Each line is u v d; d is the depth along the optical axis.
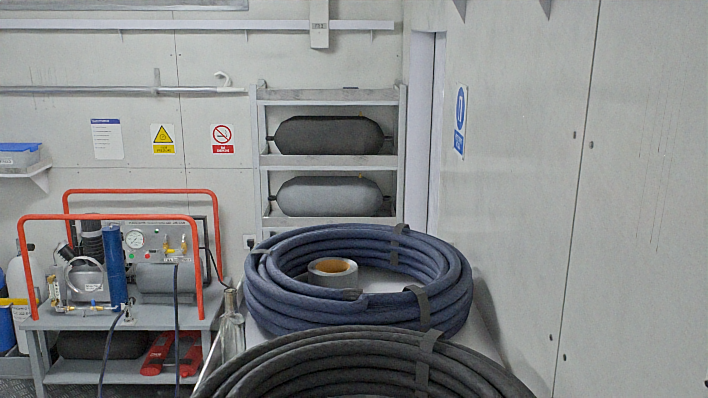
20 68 2.895
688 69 0.480
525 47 0.913
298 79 2.922
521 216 0.934
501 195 1.054
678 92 0.495
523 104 0.923
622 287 0.595
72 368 2.900
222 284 3.017
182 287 2.862
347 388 0.899
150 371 2.829
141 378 2.820
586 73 0.682
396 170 3.026
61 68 2.897
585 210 0.687
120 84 2.922
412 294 1.026
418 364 0.866
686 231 0.483
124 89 2.874
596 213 0.656
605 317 0.634
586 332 0.684
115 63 2.892
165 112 2.965
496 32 1.089
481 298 1.208
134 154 3.027
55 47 2.867
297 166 2.744
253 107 2.660
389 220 2.828
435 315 1.039
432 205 2.612
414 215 2.759
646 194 0.547
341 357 0.889
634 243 0.570
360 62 2.900
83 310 2.733
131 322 2.682
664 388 0.516
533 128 0.874
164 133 2.993
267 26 2.781
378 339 0.902
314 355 0.863
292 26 2.782
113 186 3.075
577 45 0.708
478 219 1.236
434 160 2.554
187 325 2.679
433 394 0.860
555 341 0.782
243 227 3.148
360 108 2.967
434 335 0.876
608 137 0.627
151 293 2.917
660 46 0.523
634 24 0.570
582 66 0.694
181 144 3.014
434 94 2.554
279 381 0.839
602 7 0.641
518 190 0.950
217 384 0.784
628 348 0.582
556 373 0.781
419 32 2.516
